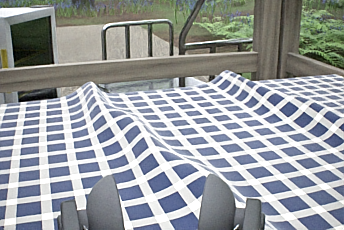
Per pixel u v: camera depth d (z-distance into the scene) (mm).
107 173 555
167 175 518
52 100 871
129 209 470
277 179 535
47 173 554
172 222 444
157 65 1668
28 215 455
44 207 472
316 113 706
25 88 1541
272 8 1704
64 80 1577
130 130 632
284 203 478
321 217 448
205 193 153
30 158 599
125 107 821
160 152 560
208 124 733
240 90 877
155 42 5987
